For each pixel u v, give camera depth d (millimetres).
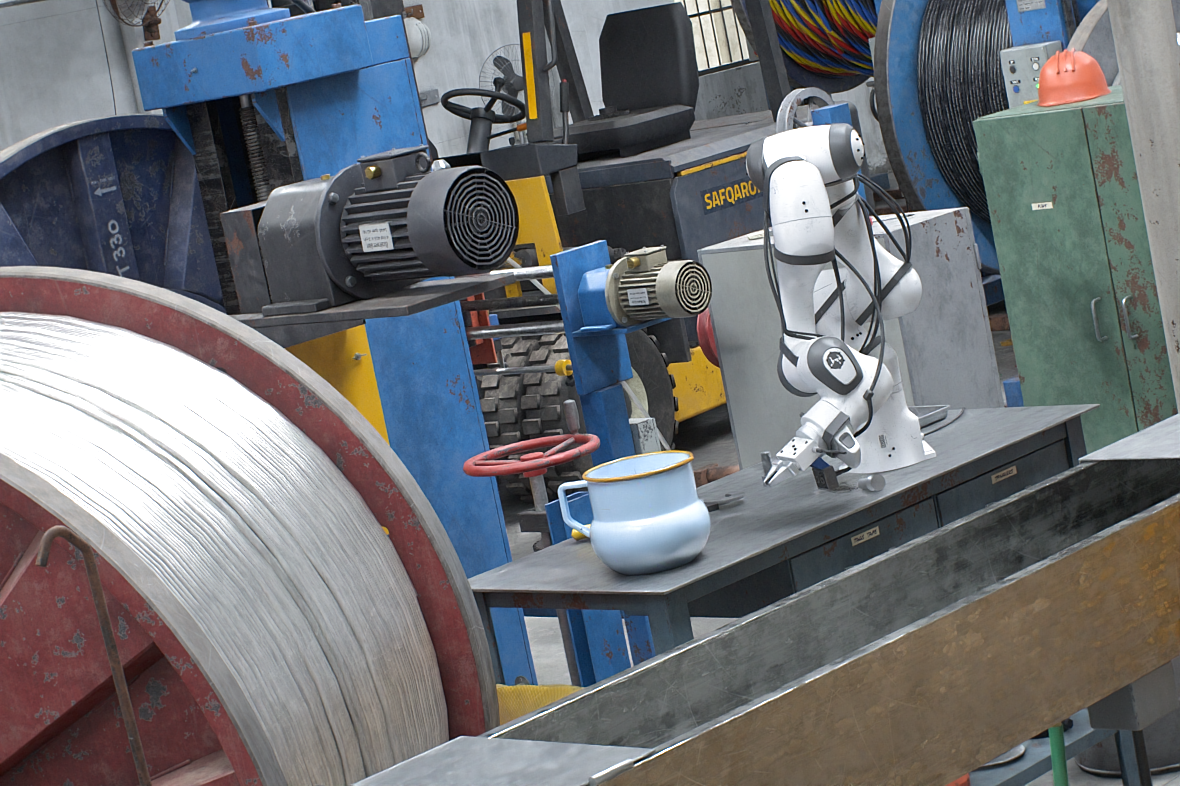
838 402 5454
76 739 4069
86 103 15864
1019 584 3778
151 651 3985
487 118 11143
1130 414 8377
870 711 3563
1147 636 3972
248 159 6791
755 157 5569
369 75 6662
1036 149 8382
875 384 5460
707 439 11548
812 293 5569
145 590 3952
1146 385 8317
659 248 7223
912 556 4045
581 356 7396
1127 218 8229
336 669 4521
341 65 6540
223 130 6761
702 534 5266
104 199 6696
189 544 4332
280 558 4541
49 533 3105
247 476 4675
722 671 3770
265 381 4995
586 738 3596
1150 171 7649
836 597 3931
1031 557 4232
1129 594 3946
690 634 5182
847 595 3946
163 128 6811
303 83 6526
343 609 4659
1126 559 3945
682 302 7130
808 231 5450
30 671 4000
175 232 6881
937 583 4081
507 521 10682
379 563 4901
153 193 6868
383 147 6683
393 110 6708
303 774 4278
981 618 3721
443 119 17677
